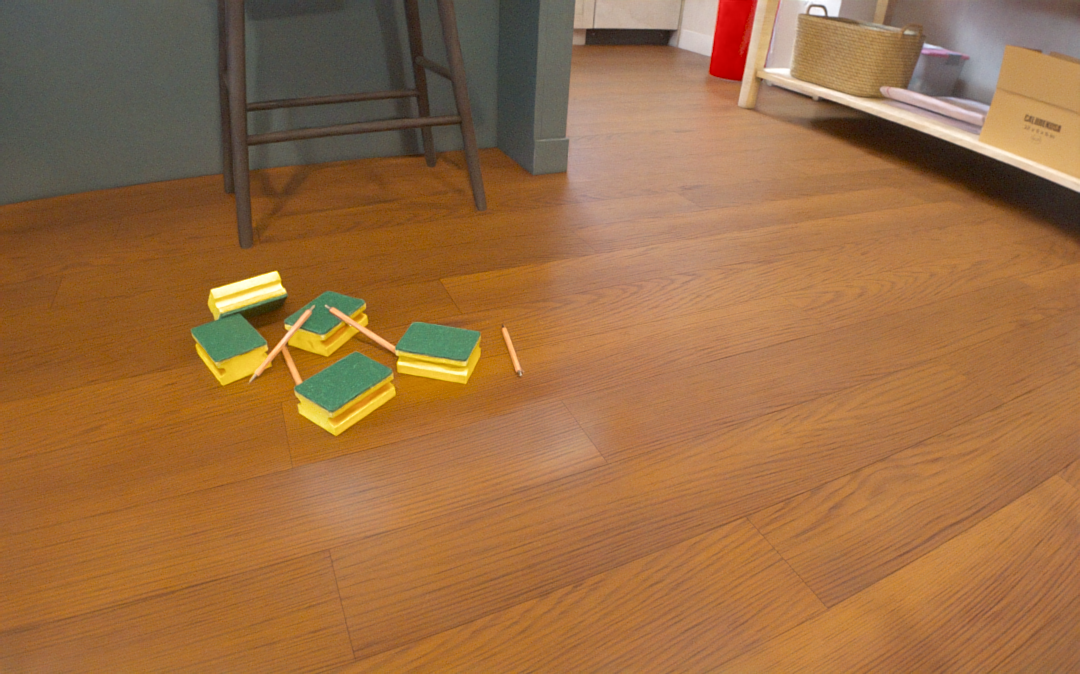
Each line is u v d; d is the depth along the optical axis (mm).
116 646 493
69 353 840
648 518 655
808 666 519
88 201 1315
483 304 1013
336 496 658
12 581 530
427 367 834
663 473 712
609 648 530
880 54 1916
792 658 526
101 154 1336
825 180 1676
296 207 1318
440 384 830
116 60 1252
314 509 641
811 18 2067
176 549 584
